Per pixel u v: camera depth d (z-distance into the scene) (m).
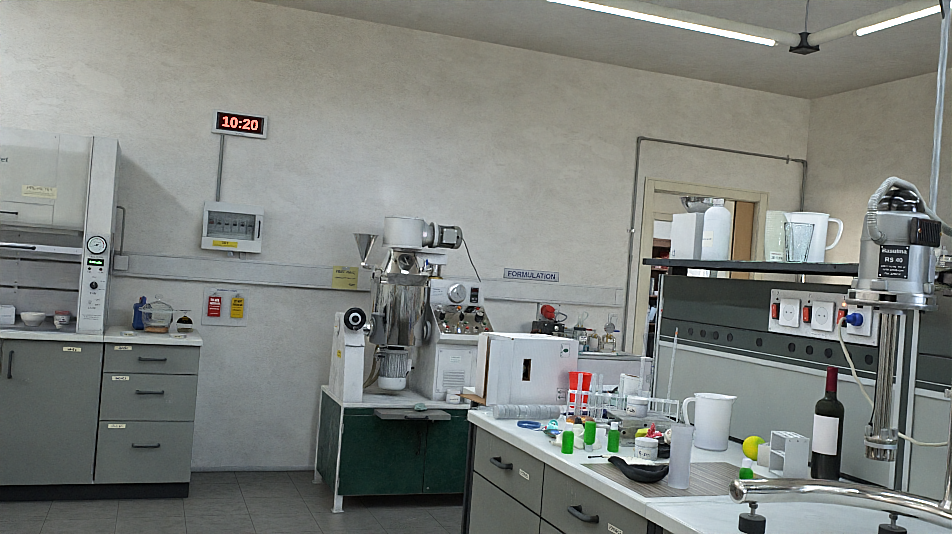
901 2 4.689
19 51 5.099
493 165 6.177
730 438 2.897
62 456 4.605
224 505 4.803
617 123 6.526
